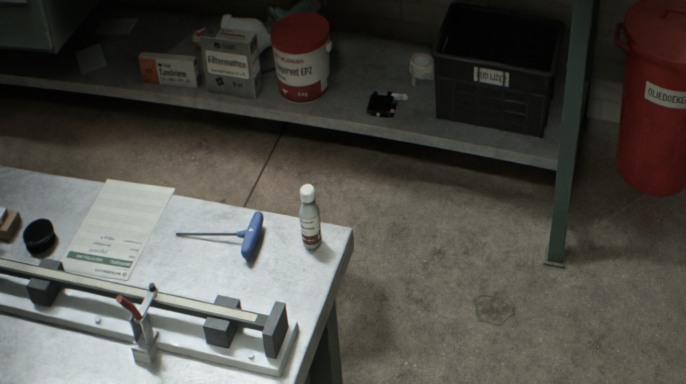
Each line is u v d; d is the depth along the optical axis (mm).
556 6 3004
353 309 2661
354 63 3075
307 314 1418
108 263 1467
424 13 3128
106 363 1343
